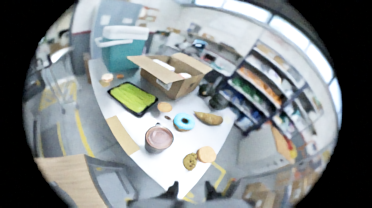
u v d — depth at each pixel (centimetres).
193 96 59.7
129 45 41.1
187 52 175.8
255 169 108.0
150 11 120.9
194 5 128.7
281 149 74.0
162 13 144.1
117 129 27.7
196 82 55.2
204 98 63.0
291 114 103.3
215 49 184.2
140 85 49.0
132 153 24.3
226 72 173.0
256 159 92.9
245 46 138.8
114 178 46.3
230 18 115.0
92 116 95.1
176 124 36.1
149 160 24.8
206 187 8.6
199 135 39.3
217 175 99.9
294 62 79.8
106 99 33.9
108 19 66.9
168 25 194.6
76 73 117.7
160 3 108.9
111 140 88.5
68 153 44.5
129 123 31.4
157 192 64.4
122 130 28.3
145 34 41.3
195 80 50.6
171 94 47.8
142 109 36.6
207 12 132.3
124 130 28.7
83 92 109.8
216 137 41.7
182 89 46.4
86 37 78.9
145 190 62.0
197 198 68.0
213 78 225.1
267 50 92.1
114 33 28.0
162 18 160.6
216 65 153.9
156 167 23.9
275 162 77.9
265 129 116.7
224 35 151.8
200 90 58.0
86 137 73.1
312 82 59.6
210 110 55.6
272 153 74.4
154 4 105.2
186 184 22.1
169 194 7.1
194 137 37.7
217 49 181.4
